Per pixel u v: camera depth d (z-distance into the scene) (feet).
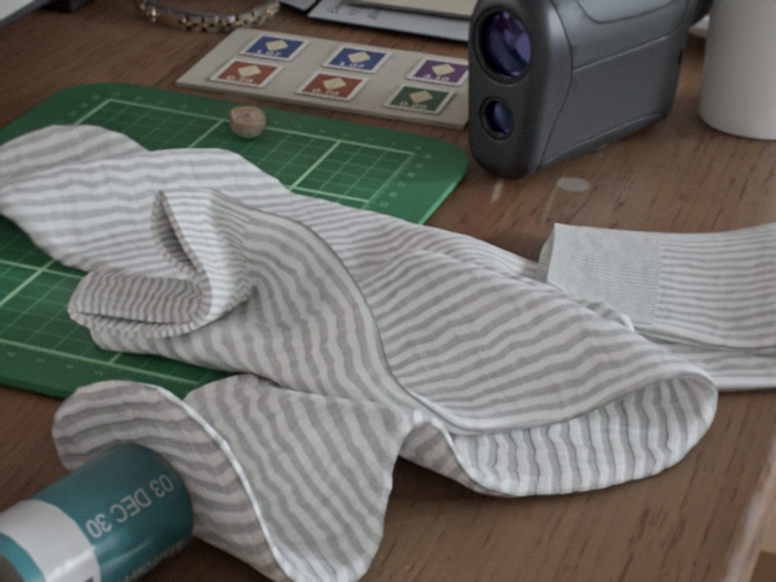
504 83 2.507
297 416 1.859
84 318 2.033
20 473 1.906
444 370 2.025
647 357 1.995
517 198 2.526
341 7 3.095
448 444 1.821
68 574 1.631
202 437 1.664
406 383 2.017
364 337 1.966
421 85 2.840
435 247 2.258
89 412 1.762
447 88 2.834
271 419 1.879
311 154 2.583
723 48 2.712
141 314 2.040
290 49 2.941
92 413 1.762
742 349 2.138
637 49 2.598
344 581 1.745
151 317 2.041
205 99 2.737
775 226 2.366
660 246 2.342
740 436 2.027
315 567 1.751
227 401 1.941
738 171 2.634
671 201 2.539
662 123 2.773
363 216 2.372
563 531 1.859
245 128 2.593
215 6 3.127
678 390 2.024
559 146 2.557
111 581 1.674
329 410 1.845
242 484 1.654
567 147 2.572
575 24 2.481
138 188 2.349
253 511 1.656
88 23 3.032
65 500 1.670
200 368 2.071
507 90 2.503
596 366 1.999
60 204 2.292
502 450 1.943
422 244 2.277
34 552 1.617
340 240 2.317
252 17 3.024
